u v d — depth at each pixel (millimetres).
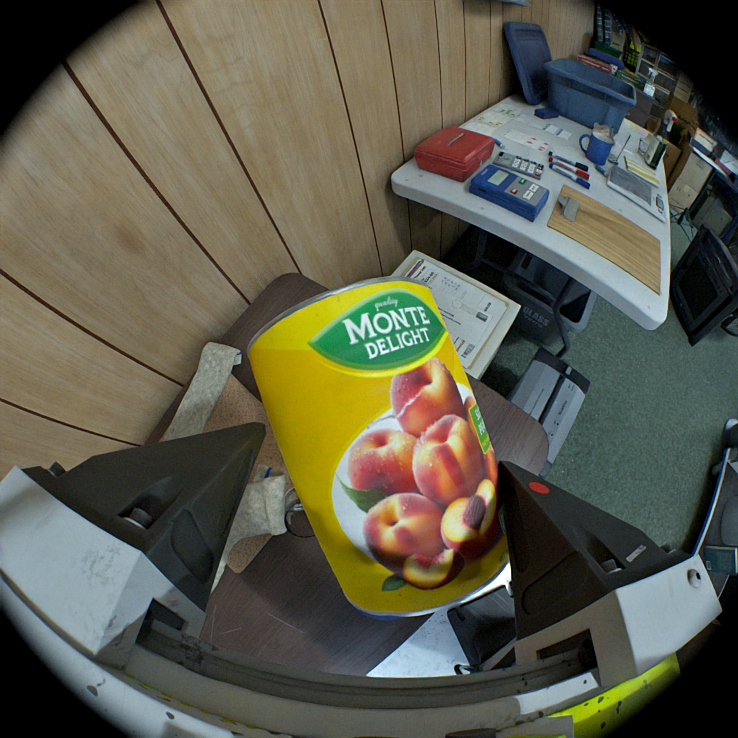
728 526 516
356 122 504
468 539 76
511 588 355
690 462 839
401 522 75
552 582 52
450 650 330
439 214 1082
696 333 959
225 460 68
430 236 1134
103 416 413
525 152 660
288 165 465
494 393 442
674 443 900
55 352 284
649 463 910
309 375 82
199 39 179
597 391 1081
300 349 82
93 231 260
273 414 93
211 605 376
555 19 635
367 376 79
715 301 735
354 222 726
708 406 892
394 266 1043
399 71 464
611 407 1042
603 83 665
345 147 535
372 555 76
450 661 321
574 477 982
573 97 636
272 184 468
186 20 141
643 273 463
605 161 593
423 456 78
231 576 395
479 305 759
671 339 1069
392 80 474
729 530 496
